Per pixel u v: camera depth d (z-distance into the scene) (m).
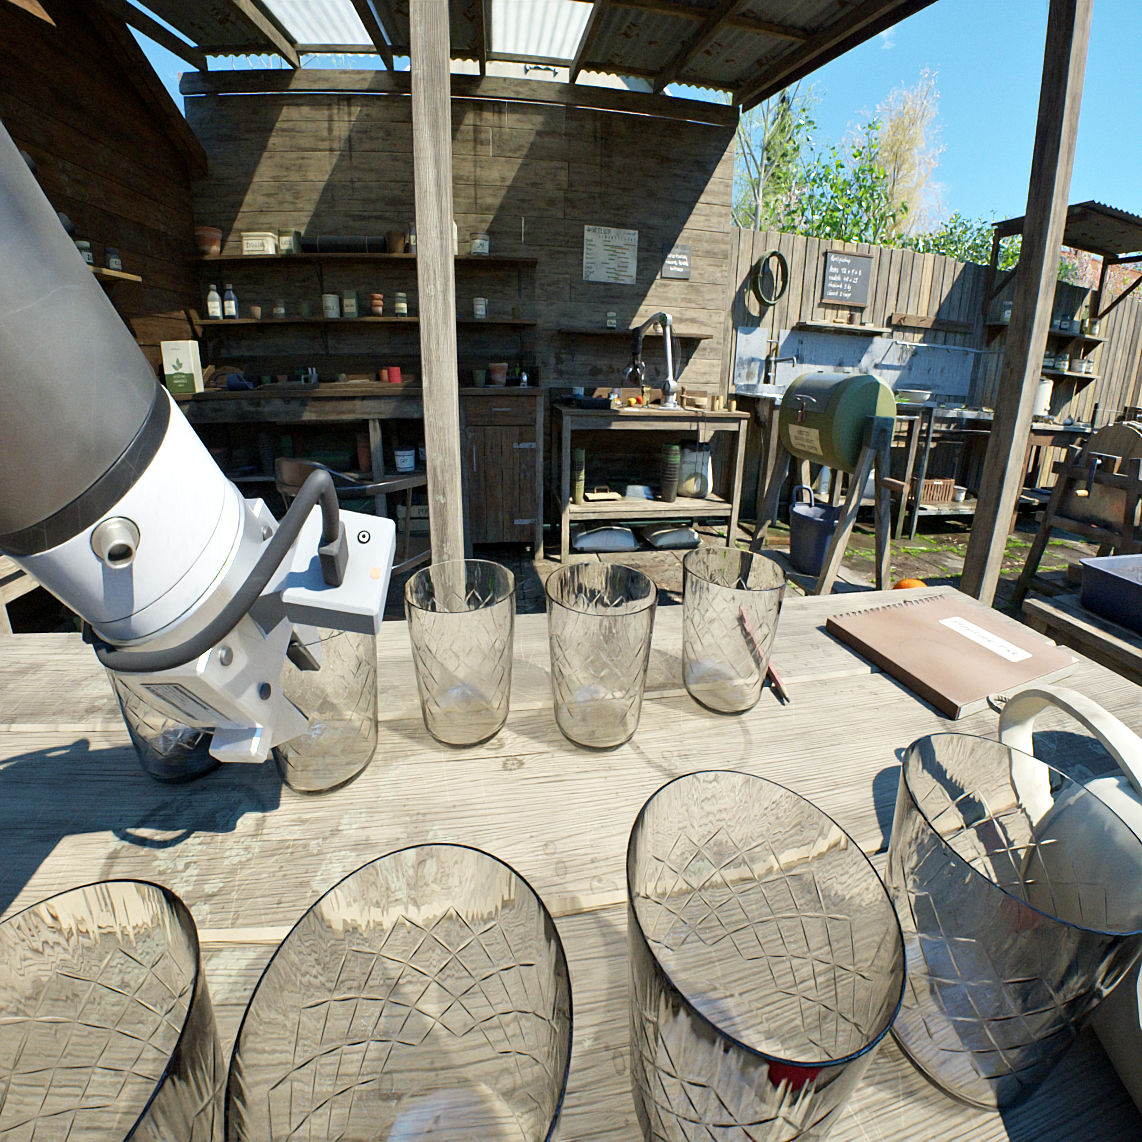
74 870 0.224
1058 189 1.196
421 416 2.742
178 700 0.174
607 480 3.501
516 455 2.882
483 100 2.914
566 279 3.256
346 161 2.881
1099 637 0.817
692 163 3.186
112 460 0.118
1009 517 1.444
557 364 3.388
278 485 1.501
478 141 2.969
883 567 1.751
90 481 0.114
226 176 2.788
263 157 2.798
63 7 1.751
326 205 2.924
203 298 2.934
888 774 0.305
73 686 0.365
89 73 1.937
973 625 0.464
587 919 0.224
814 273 3.586
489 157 3.001
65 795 0.266
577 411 2.795
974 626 0.462
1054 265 1.252
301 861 0.245
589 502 3.098
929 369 3.926
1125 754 0.180
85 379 0.108
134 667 0.140
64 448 0.106
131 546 0.123
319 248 2.855
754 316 3.602
